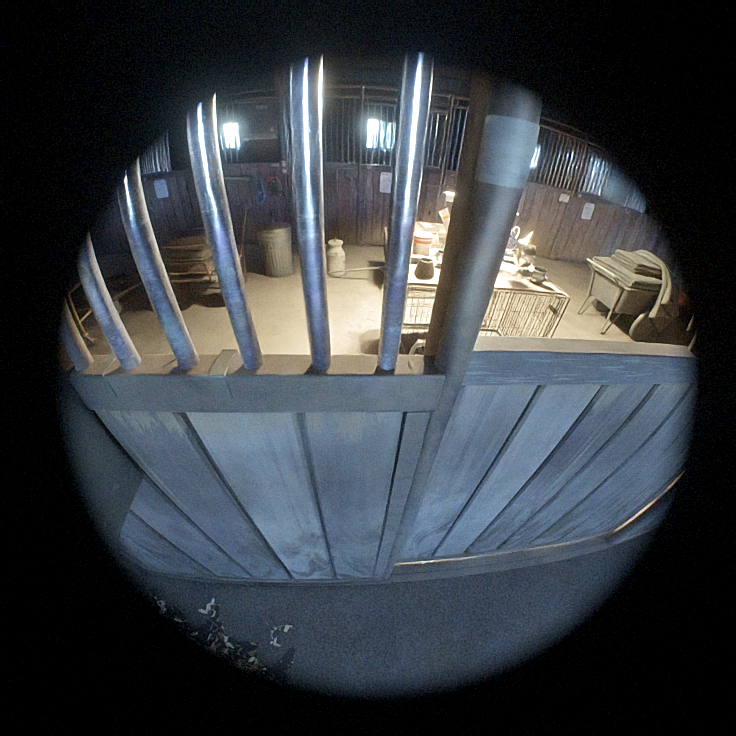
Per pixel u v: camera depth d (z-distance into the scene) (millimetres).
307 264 283
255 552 864
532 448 652
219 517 666
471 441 611
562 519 1047
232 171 3849
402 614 1099
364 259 4232
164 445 459
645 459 775
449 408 434
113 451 431
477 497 811
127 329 2561
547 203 4403
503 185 233
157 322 2673
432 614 1101
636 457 754
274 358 389
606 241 4778
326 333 345
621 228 4655
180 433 438
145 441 450
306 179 231
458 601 1141
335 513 672
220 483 556
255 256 4146
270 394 385
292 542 806
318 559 938
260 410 405
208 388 370
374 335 2683
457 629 1056
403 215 257
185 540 792
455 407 523
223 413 414
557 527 1112
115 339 322
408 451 500
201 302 3009
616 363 474
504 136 209
